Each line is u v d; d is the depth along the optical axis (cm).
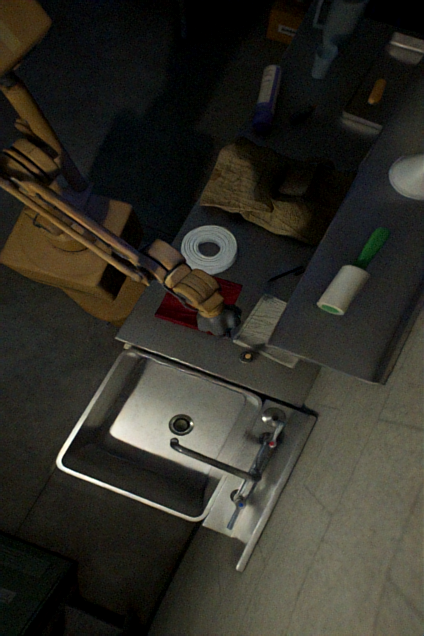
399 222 85.5
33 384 211.5
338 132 140.1
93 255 137.0
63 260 136.6
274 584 77.7
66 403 210.0
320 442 93.3
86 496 202.2
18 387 211.1
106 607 194.0
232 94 243.6
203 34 250.1
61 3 250.8
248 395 132.7
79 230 126.4
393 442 63.0
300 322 81.4
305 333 81.0
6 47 75.5
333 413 95.0
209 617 106.2
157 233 227.4
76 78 243.7
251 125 140.1
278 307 128.3
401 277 83.4
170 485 139.7
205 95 243.2
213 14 252.3
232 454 122.3
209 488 130.1
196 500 133.0
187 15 236.4
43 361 213.7
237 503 110.5
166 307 127.5
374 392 79.3
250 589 88.0
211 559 133.6
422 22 252.2
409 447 58.1
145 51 247.6
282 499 98.0
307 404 119.9
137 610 193.9
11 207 228.7
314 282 82.9
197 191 232.2
